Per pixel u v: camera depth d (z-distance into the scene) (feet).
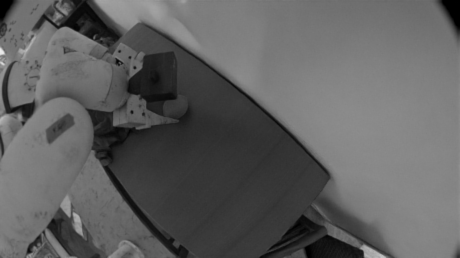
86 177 1.576
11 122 0.479
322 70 0.539
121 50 0.737
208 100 1.348
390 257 1.105
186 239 1.239
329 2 0.266
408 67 0.199
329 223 3.537
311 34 0.431
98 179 1.574
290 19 0.436
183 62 1.386
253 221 1.253
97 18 2.713
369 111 0.473
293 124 1.163
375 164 0.641
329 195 1.805
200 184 1.285
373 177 0.727
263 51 0.724
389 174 0.565
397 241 0.784
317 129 0.939
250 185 1.282
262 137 1.317
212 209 1.265
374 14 0.183
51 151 0.229
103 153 1.212
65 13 1.587
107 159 1.225
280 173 1.289
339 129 0.743
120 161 1.303
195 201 1.272
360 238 2.054
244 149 1.309
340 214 2.047
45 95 0.278
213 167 1.297
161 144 1.316
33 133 0.176
